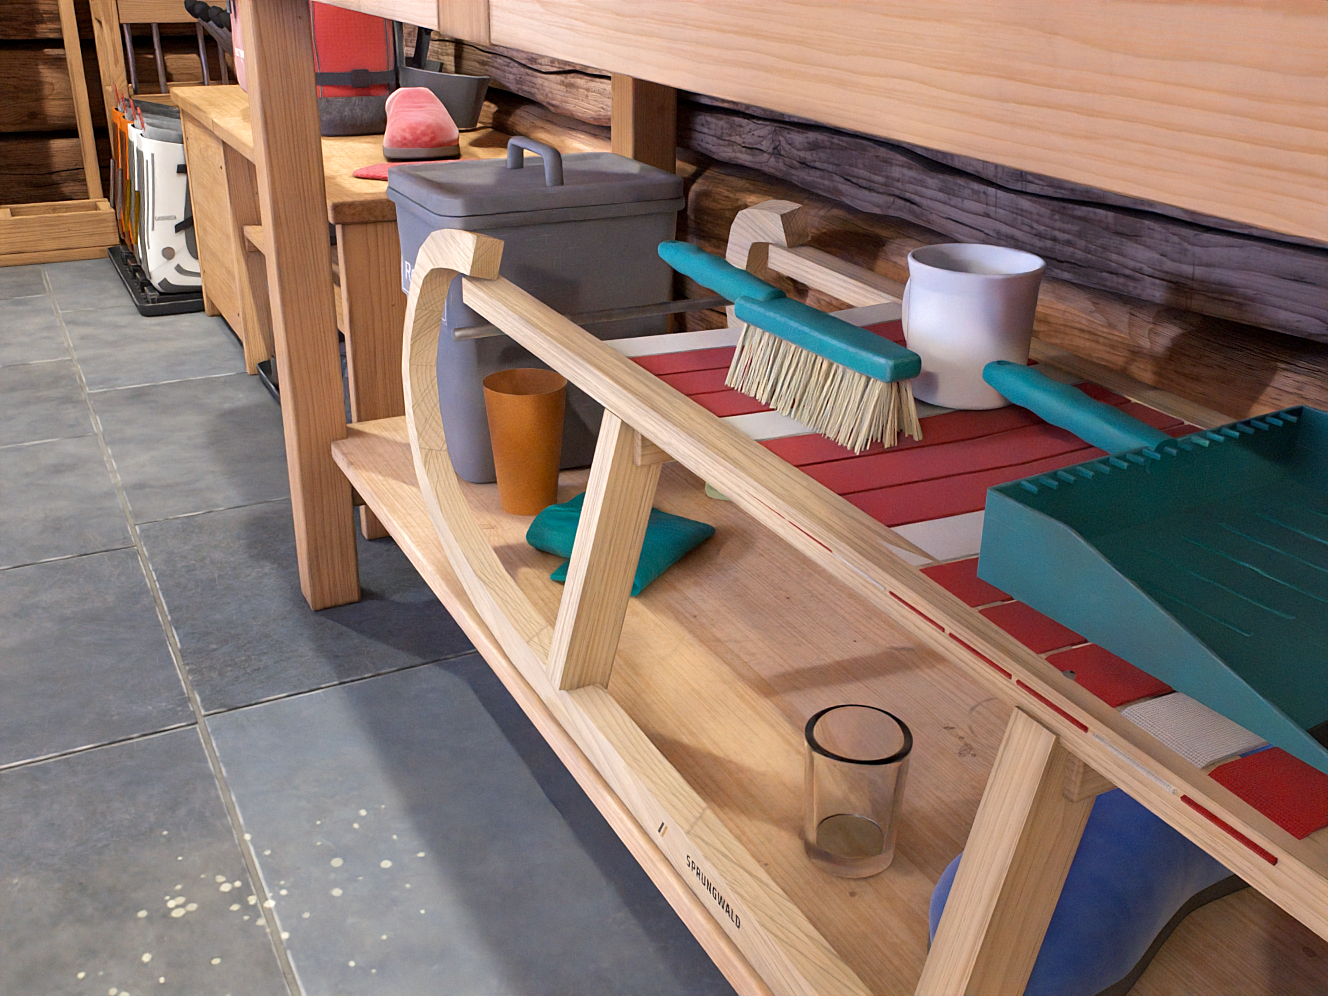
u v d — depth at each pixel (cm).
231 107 229.3
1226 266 92.8
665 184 134.0
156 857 115.9
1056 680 56.0
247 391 228.7
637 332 140.0
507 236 128.7
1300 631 59.5
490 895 112.1
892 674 105.5
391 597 160.6
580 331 99.8
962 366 85.5
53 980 102.4
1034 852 57.6
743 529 130.1
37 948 105.5
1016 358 86.0
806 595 117.6
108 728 133.9
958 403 86.5
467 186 131.9
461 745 132.2
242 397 225.8
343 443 149.4
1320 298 86.5
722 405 86.8
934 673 105.7
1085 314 105.5
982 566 64.1
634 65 60.4
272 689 141.1
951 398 86.5
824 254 123.6
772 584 119.4
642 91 152.2
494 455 131.1
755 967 75.1
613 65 62.3
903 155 122.0
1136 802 76.5
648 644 109.2
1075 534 58.5
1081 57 36.6
